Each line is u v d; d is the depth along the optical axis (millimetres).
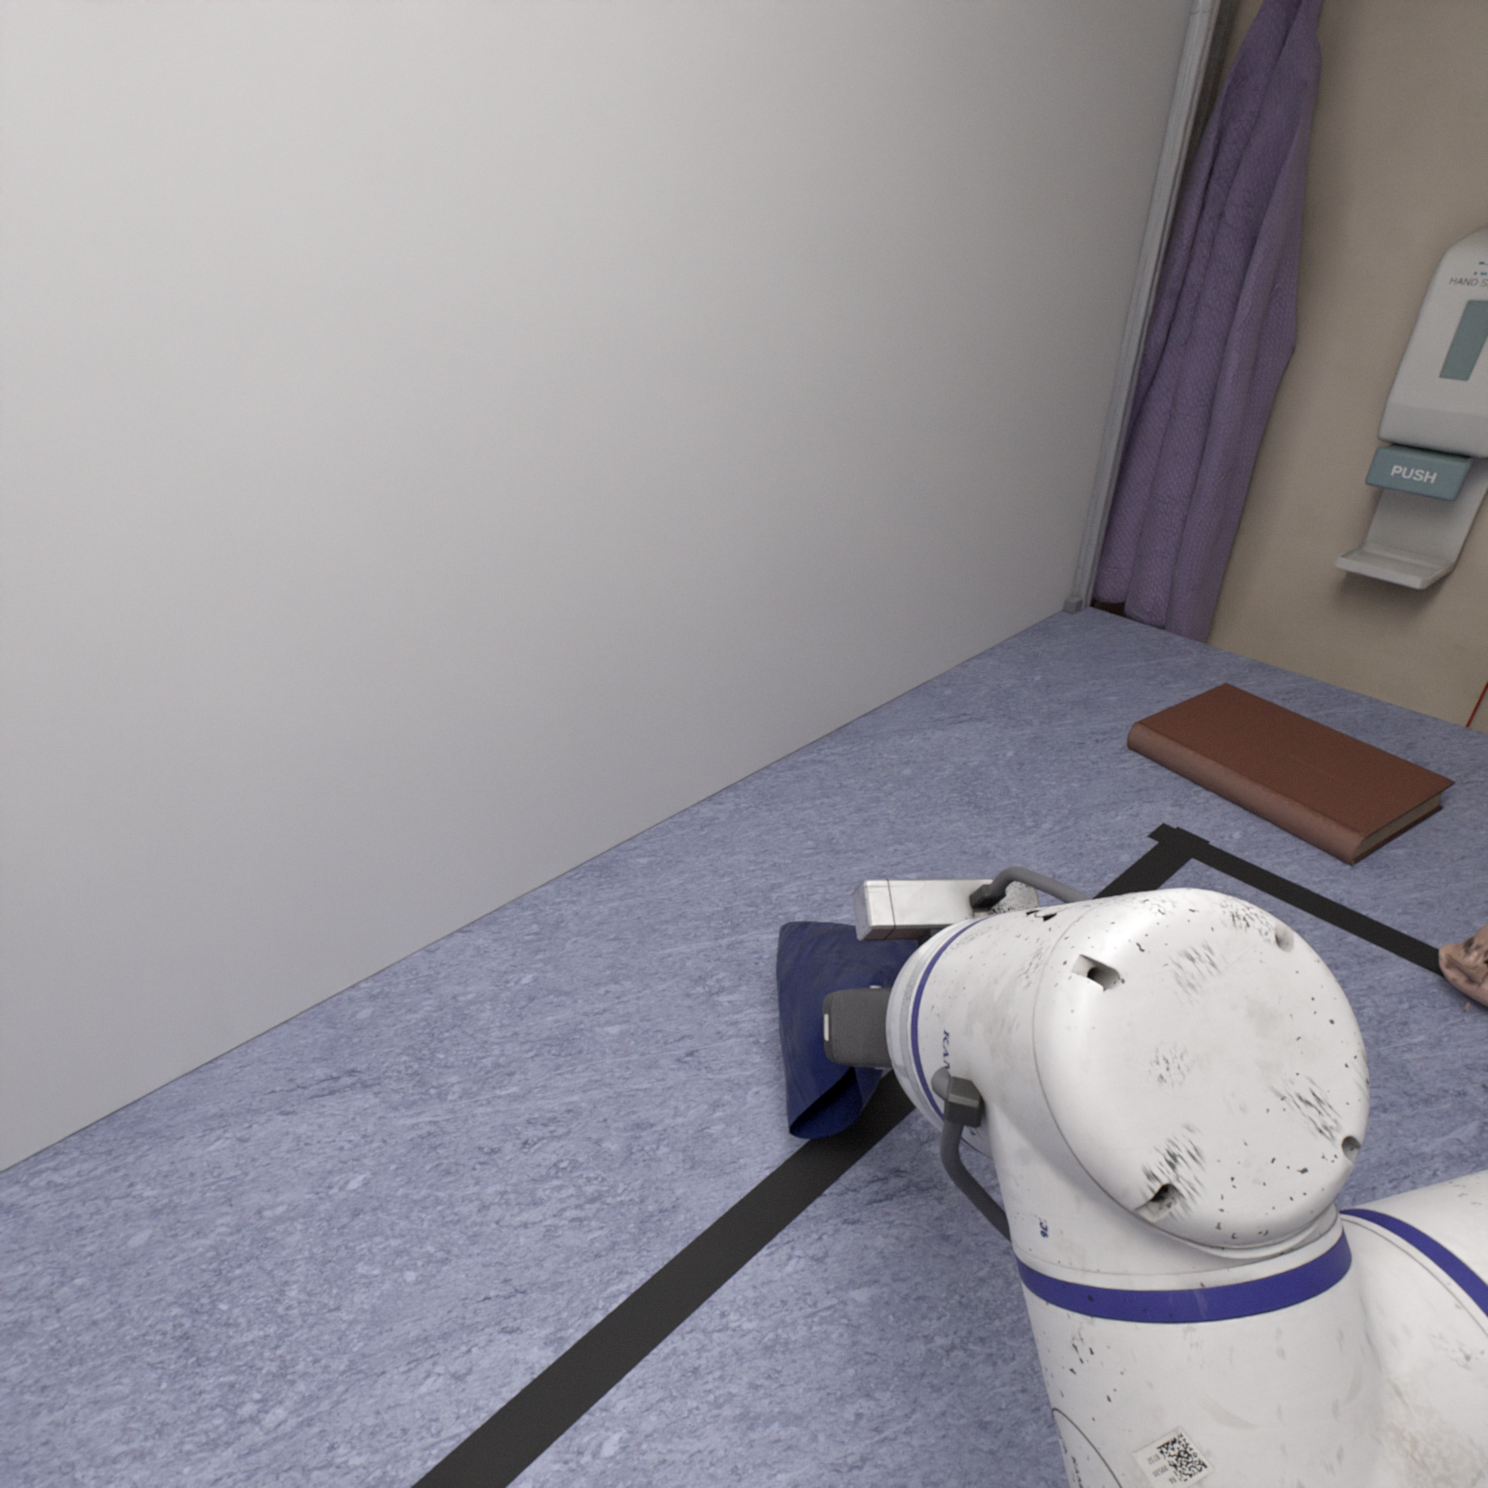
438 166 550
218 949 648
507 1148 617
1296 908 806
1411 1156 612
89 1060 618
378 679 649
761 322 756
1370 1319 282
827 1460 472
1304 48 1039
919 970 397
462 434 622
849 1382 501
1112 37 914
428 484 619
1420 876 841
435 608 658
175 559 536
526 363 633
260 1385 503
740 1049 682
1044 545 1213
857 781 968
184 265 488
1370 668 1270
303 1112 641
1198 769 947
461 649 684
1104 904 299
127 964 609
